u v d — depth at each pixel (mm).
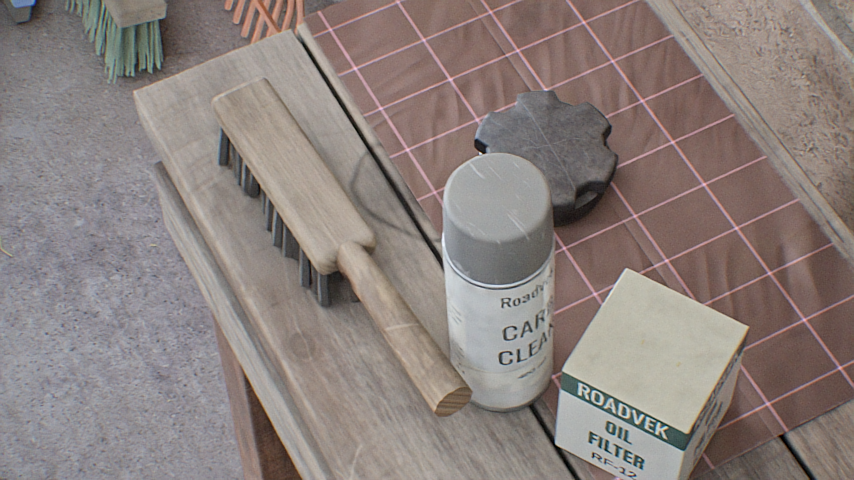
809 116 1469
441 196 1326
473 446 1219
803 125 1484
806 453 1215
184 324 2256
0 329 2253
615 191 1327
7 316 2263
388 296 1195
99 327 2254
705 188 1328
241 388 1589
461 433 1224
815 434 1222
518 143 1299
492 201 1079
